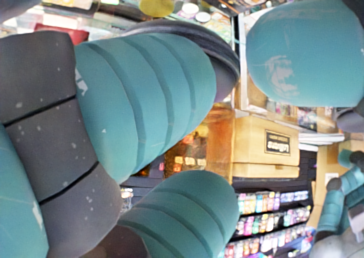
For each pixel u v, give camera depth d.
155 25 0.097
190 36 0.093
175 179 0.061
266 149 0.294
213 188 0.056
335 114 0.166
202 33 0.096
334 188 0.253
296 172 0.334
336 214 0.224
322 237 0.211
